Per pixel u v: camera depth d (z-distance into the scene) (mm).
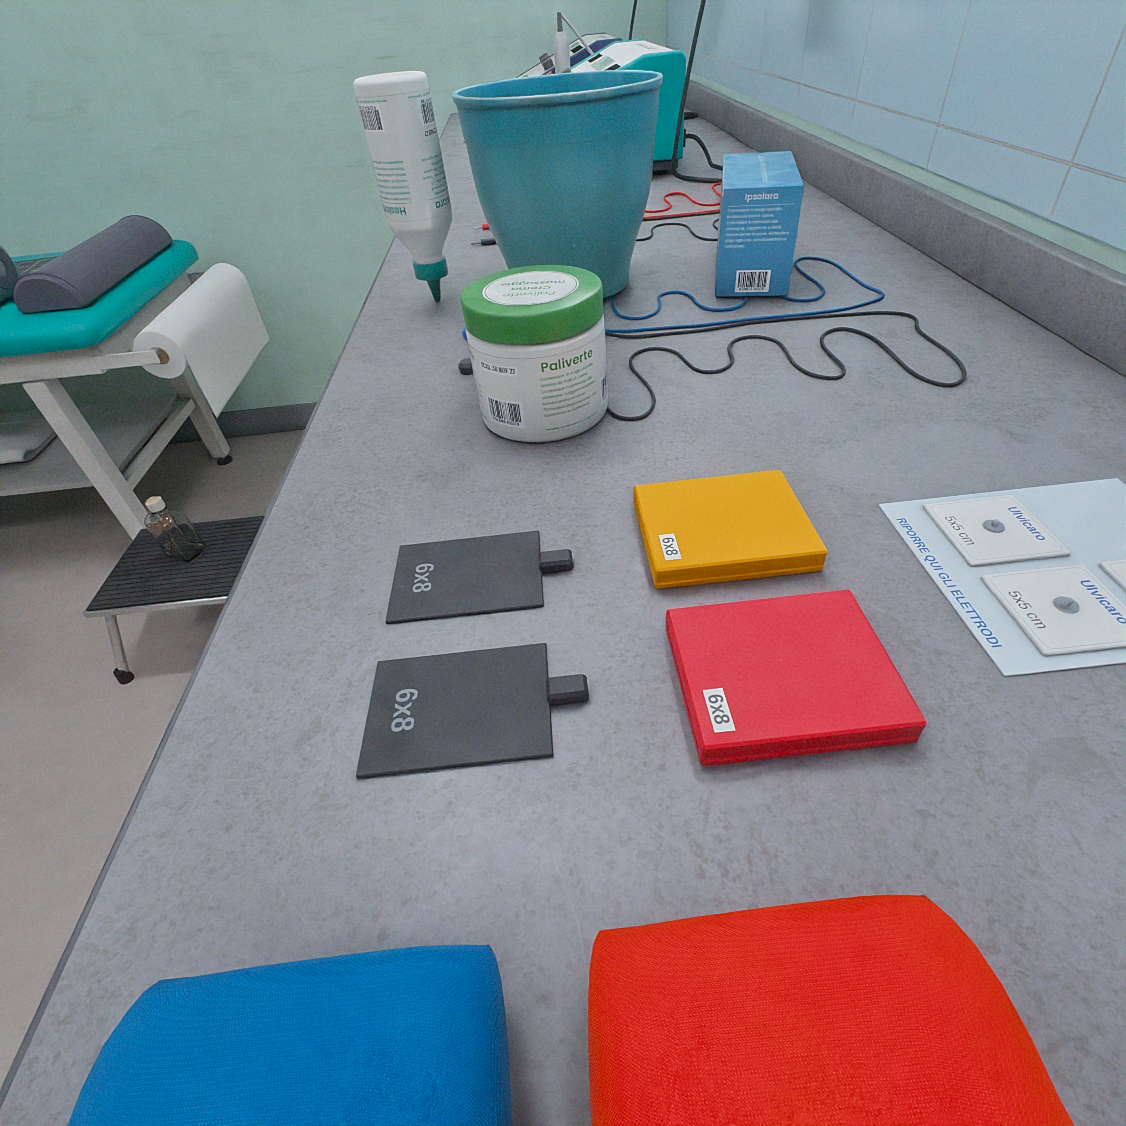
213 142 1757
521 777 249
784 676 257
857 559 325
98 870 1167
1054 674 265
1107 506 338
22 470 1734
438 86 1713
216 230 1902
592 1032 161
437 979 166
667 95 917
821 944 163
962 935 167
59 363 1413
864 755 245
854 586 311
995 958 192
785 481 355
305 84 1688
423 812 241
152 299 1647
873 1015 147
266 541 375
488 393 419
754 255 566
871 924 167
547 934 207
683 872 218
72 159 1758
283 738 271
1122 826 218
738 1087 137
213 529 1557
